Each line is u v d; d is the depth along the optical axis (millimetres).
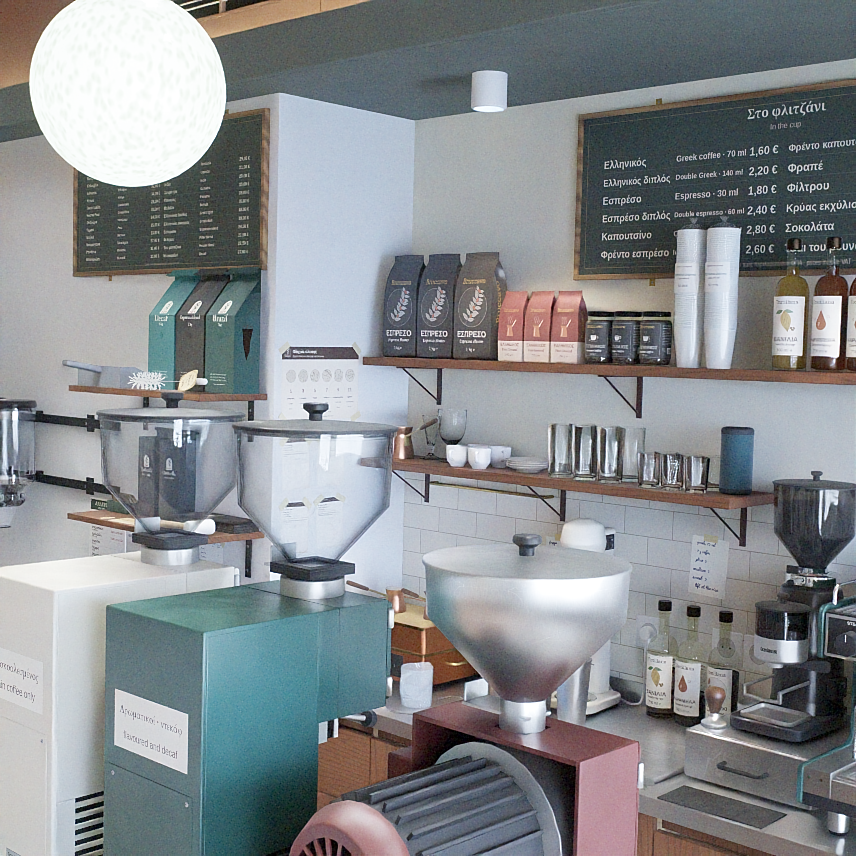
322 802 3465
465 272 3607
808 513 2826
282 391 3649
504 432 3755
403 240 3962
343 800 1362
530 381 3684
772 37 2818
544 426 3653
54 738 1699
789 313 2921
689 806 2668
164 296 3855
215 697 1484
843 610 2566
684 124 3301
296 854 1340
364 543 3920
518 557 1480
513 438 3732
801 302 2918
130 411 1864
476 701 1542
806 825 2587
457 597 1417
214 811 1493
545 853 1417
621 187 3439
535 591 1381
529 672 1435
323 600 1664
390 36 3034
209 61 1852
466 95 3553
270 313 3629
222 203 3747
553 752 1415
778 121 3121
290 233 3637
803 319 2923
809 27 2724
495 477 3490
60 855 1716
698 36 2826
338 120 3741
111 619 1594
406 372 3800
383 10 3047
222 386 3596
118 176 1870
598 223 3493
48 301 4442
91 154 1830
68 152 1850
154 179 1897
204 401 3560
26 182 4523
